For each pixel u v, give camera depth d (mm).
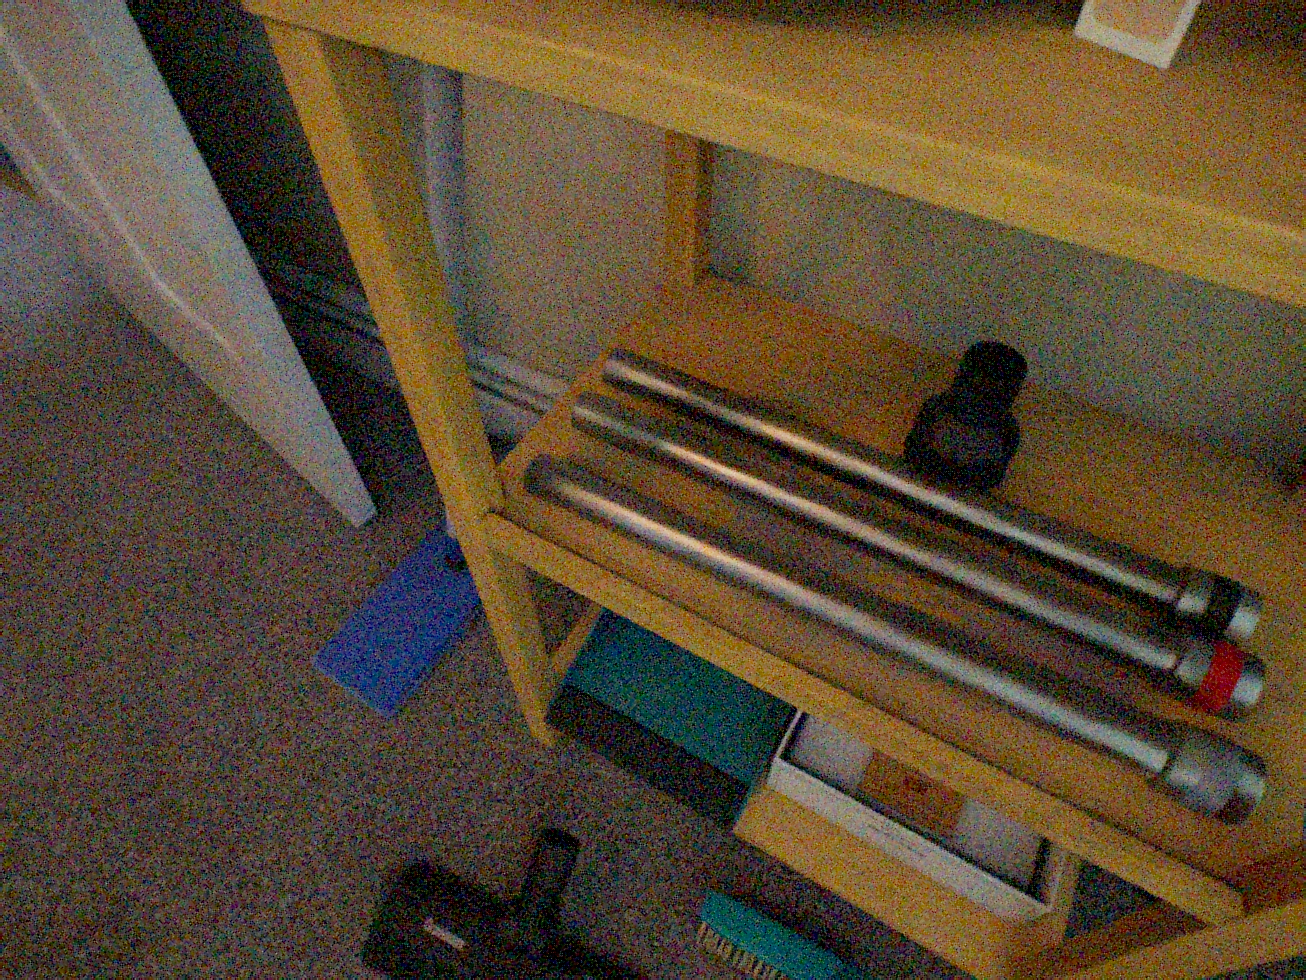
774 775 740
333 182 357
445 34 261
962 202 210
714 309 701
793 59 232
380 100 336
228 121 1012
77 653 983
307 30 298
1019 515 516
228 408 1239
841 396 632
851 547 529
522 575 644
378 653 937
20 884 821
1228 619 467
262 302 793
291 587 1036
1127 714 433
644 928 785
